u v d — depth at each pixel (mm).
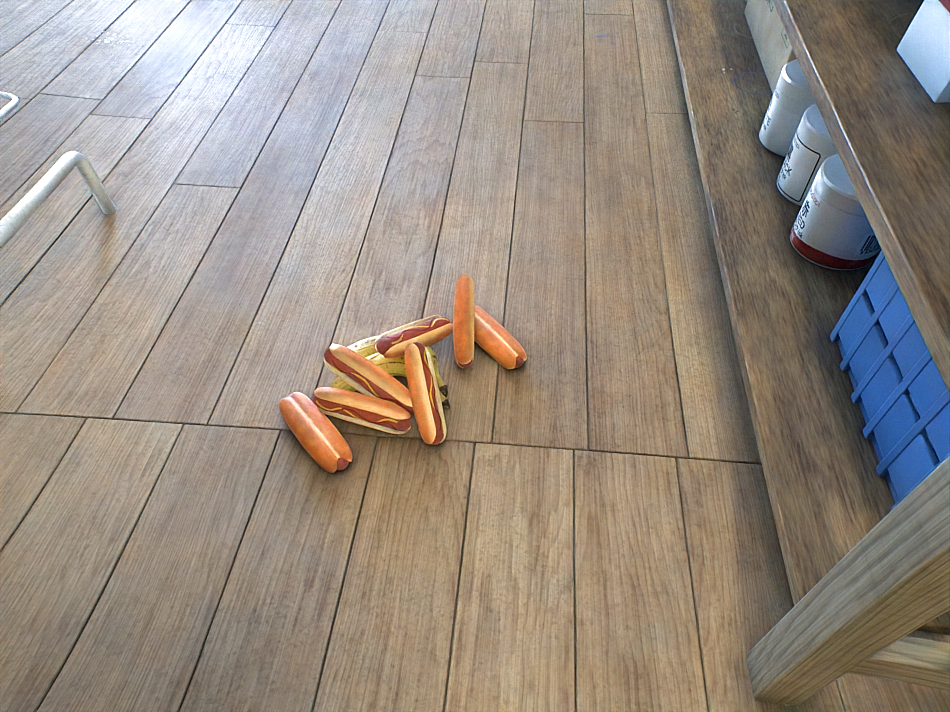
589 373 978
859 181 559
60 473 872
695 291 1091
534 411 933
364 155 1353
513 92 1517
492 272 1125
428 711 688
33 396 954
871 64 671
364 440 902
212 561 793
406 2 1831
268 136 1398
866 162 563
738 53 1329
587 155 1352
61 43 1642
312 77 1561
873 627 509
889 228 509
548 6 1811
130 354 1004
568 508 835
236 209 1236
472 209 1239
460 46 1662
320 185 1286
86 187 1277
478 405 940
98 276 1117
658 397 949
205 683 707
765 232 970
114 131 1404
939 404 615
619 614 750
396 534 813
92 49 1631
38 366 990
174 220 1214
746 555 796
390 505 838
